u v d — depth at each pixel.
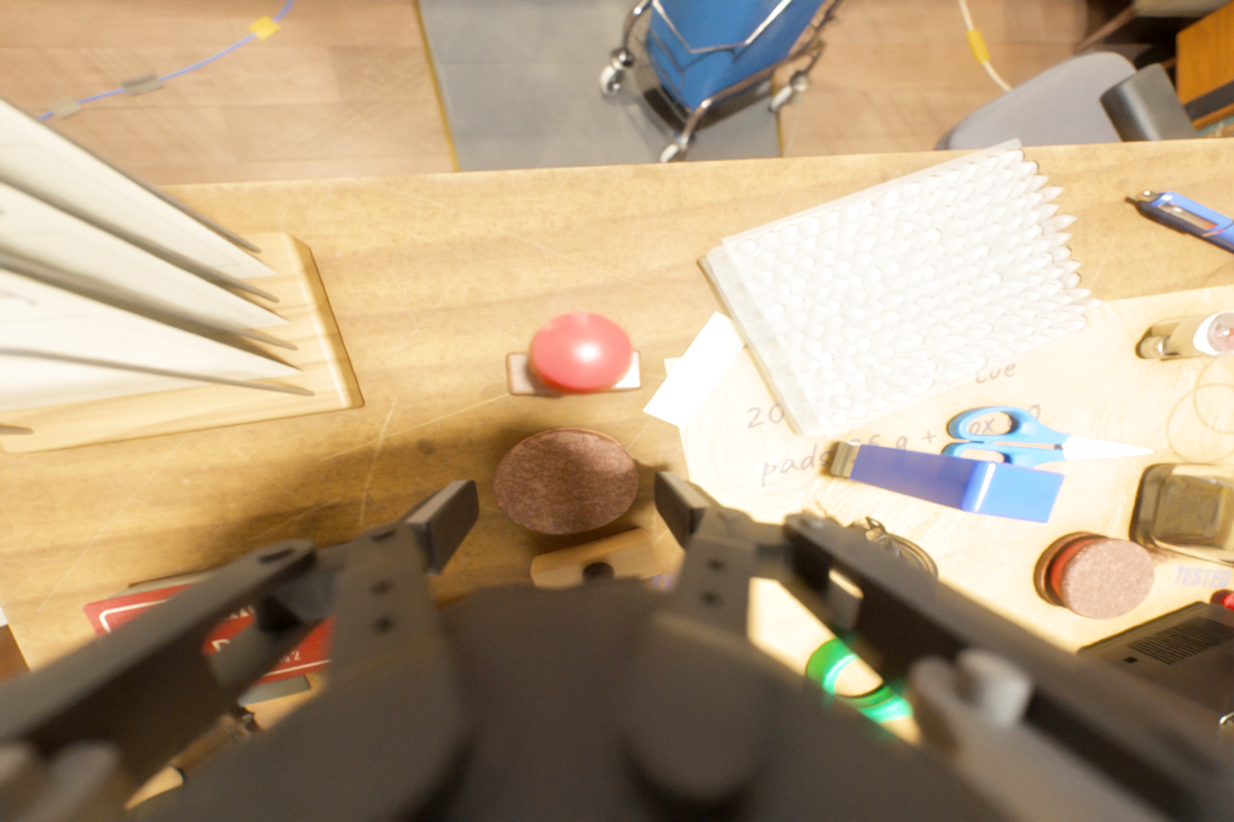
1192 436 0.192
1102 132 0.602
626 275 0.146
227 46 0.817
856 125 1.023
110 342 0.085
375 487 0.142
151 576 0.135
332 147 0.863
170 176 0.828
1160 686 0.171
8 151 0.070
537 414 0.147
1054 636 0.195
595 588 0.055
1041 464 0.182
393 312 0.136
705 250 0.149
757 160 0.147
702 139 0.972
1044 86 0.576
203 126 0.827
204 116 0.825
